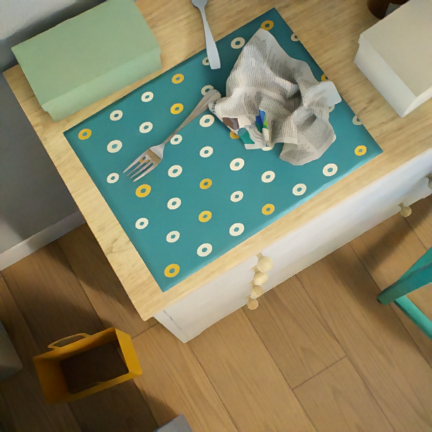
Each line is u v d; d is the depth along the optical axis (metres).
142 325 1.848
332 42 1.061
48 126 1.033
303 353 1.822
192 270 0.974
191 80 1.048
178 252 0.980
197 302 1.228
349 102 1.035
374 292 1.861
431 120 1.026
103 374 1.817
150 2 1.084
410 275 1.522
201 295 1.175
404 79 0.951
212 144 1.021
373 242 1.896
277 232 0.986
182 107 1.037
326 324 1.841
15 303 1.869
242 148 1.019
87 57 0.978
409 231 1.902
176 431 1.383
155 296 0.965
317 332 1.836
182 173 1.010
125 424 1.784
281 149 1.017
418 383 1.798
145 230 0.989
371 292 1.861
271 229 0.987
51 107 0.980
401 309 1.732
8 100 1.171
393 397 1.790
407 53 0.961
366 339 1.829
